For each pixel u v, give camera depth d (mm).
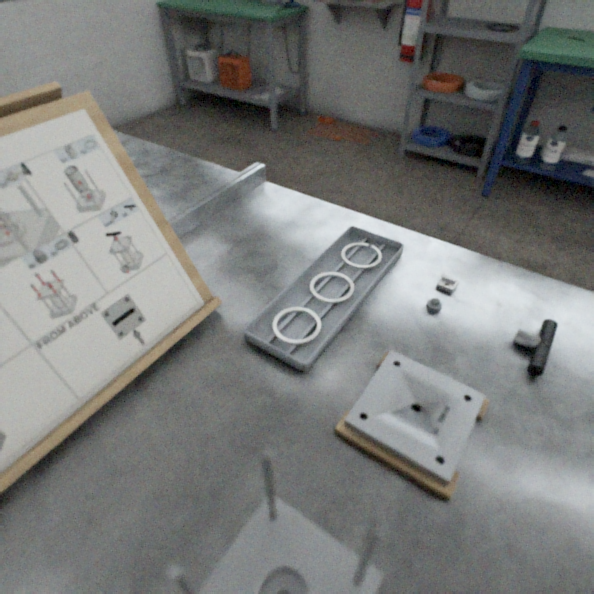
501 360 577
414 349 593
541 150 2593
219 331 623
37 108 489
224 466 473
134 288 560
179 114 3613
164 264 592
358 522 428
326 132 3289
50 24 2754
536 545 410
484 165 2639
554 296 669
